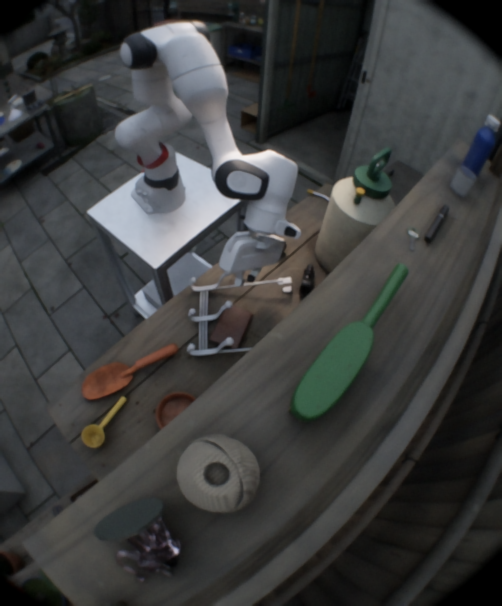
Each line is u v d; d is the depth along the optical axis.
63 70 4.327
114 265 1.424
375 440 0.211
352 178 0.778
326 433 0.325
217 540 0.266
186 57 0.506
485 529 0.211
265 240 0.799
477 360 0.648
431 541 0.283
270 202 0.695
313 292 0.408
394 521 0.435
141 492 0.288
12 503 1.219
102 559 0.243
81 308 1.876
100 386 0.802
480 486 0.272
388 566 0.314
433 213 0.497
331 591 0.356
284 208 0.716
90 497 0.280
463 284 0.305
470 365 0.677
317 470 0.305
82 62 4.462
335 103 3.115
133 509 0.258
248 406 0.339
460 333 0.231
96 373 0.802
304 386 0.305
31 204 2.349
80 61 4.443
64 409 0.770
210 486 0.242
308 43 2.102
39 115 3.218
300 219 1.106
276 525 0.276
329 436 0.323
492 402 0.427
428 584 0.208
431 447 0.555
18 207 2.339
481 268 0.266
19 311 1.851
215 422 0.330
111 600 0.215
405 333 0.383
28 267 2.022
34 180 2.516
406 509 0.426
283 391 0.347
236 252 0.704
